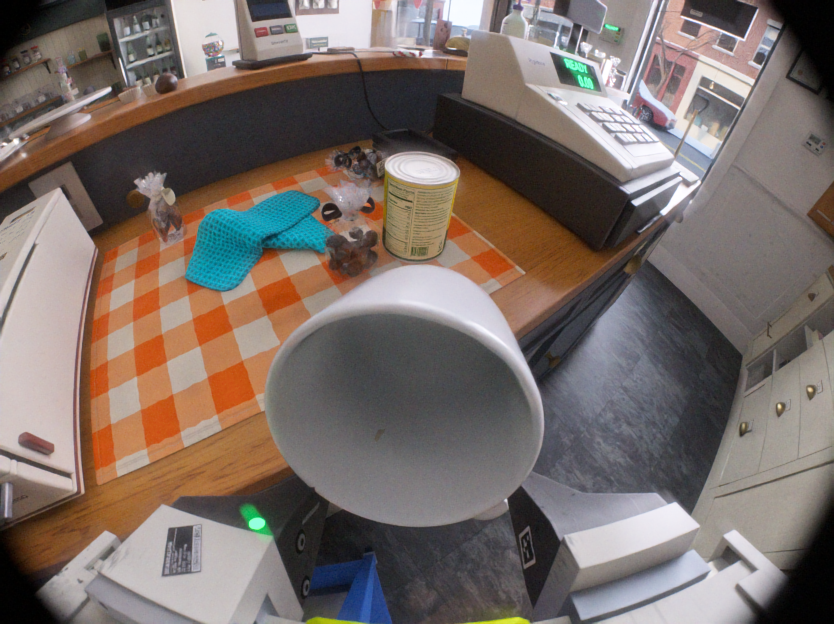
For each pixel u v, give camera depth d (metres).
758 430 0.748
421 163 0.305
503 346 0.068
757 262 1.206
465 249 0.374
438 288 0.086
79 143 0.243
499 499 0.080
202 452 0.198
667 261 1.829
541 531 0.067
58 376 0.166
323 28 2.869
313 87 0.442
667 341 1.472
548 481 0.089
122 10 1.239
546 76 0.413
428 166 0.302
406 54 0.430
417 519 0.090
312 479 0.092
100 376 0.218
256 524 0.063
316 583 0.583
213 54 2.221
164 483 0.174
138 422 0.199
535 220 0.438
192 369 0.242
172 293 0.295
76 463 0.148
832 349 0.545
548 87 0.414
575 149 0.378
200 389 0.231
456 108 0.503
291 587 0.059
